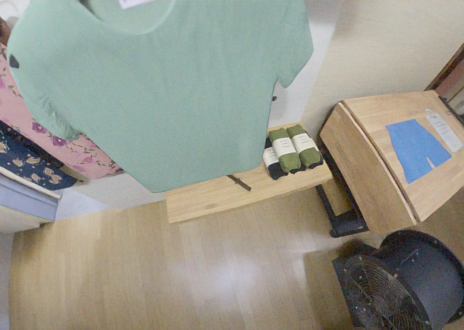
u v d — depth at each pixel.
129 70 0.209
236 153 0.512
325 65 0.702
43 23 0.109
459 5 0.378
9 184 0.914
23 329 0.756
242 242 1.307
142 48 0.187
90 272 1.147
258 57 0.260
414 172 0.590
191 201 0.710
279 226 1.358
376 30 0.551
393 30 0.551
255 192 0.724
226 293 1.118
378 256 0.778
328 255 1.217
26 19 0.096
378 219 0.709
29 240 1.227
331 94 0.898
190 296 1.106
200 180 0.604
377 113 0.771
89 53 0.164
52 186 0.639
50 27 0.116
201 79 0.266
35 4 0.091
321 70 0.726
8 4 0.152
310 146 0.706
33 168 0.501
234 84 0.296
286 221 1.375
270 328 0.977
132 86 0.234
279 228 1.350
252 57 0.257
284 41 0.242
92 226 1.353
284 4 0.187
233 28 0.204
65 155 0.513
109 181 0.918
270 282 1.149
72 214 1.403
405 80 0.906
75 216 1.394
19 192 1.010
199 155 0.465
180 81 0.257
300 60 0.271
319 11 0.409
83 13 0.122
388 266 0.621
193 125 0.358
